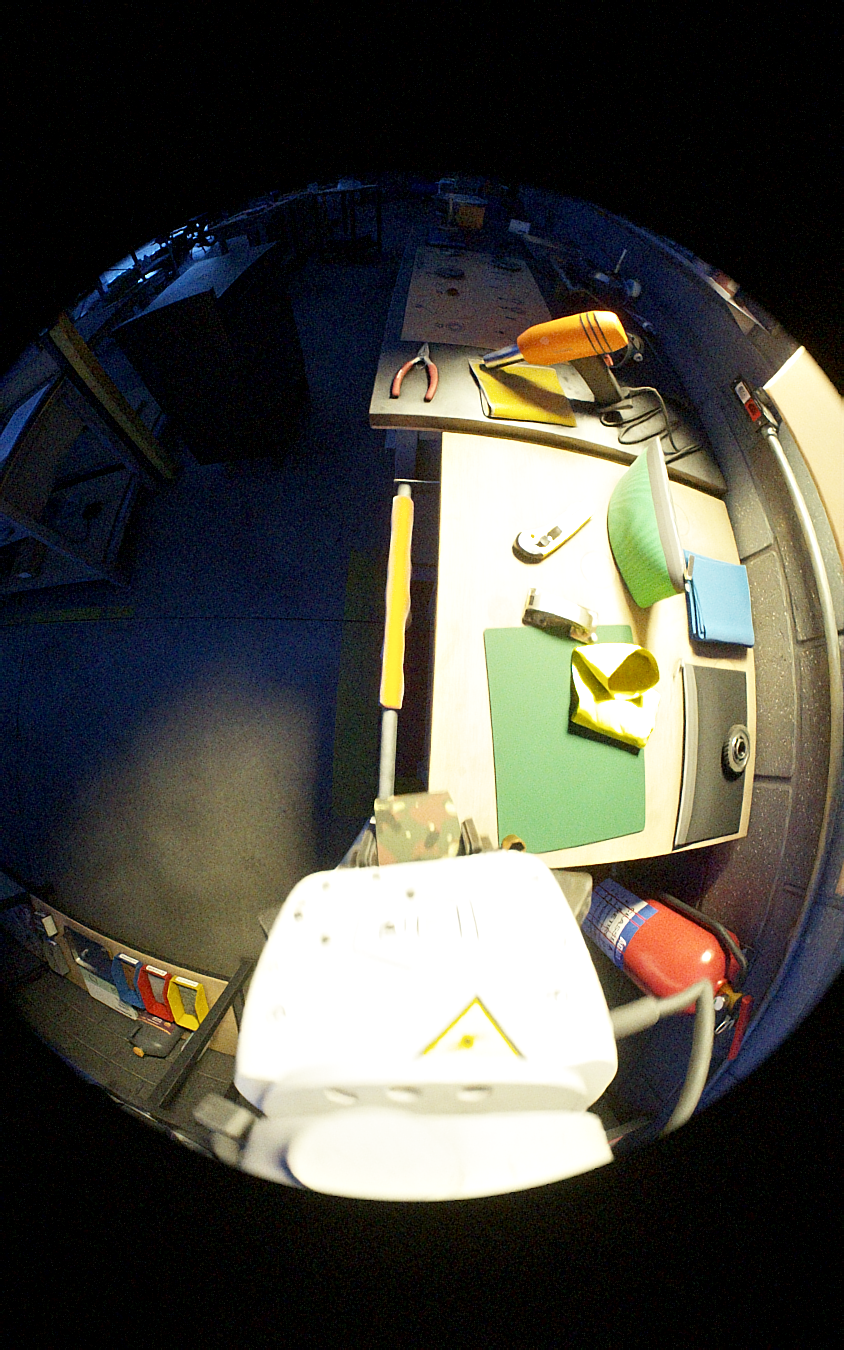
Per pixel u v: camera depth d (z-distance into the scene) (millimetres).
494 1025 58
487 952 84
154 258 1199
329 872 1279
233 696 1335
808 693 375
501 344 528
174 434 1459
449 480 508
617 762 470
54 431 682
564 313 560
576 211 503
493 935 91
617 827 460
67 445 782
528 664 480
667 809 468
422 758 1334
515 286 568
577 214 517
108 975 973
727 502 537
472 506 505
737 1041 206
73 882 1203
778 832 399
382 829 201
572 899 128
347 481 1441
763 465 407
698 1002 59
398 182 1711
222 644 1354
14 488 601
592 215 439
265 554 1397
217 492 1423
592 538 507
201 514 1410
